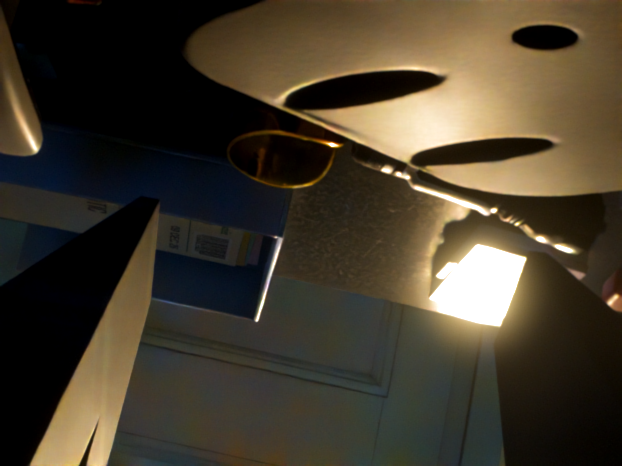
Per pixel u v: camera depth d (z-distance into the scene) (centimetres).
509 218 56.8
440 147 9.1
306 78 7.5
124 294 7.9
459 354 187.1
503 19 6.2
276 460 178.0
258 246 73.7
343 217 69.4
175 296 77.9
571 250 57.7
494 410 184.7
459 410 185.6
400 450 179.7
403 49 6.8
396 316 182.4
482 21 6.3
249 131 52.2
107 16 51.3
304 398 179.8
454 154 9.2
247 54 7.1
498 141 8.9
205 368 179.4
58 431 6.5
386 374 180.8
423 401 181.2
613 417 7.1
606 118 7.7
